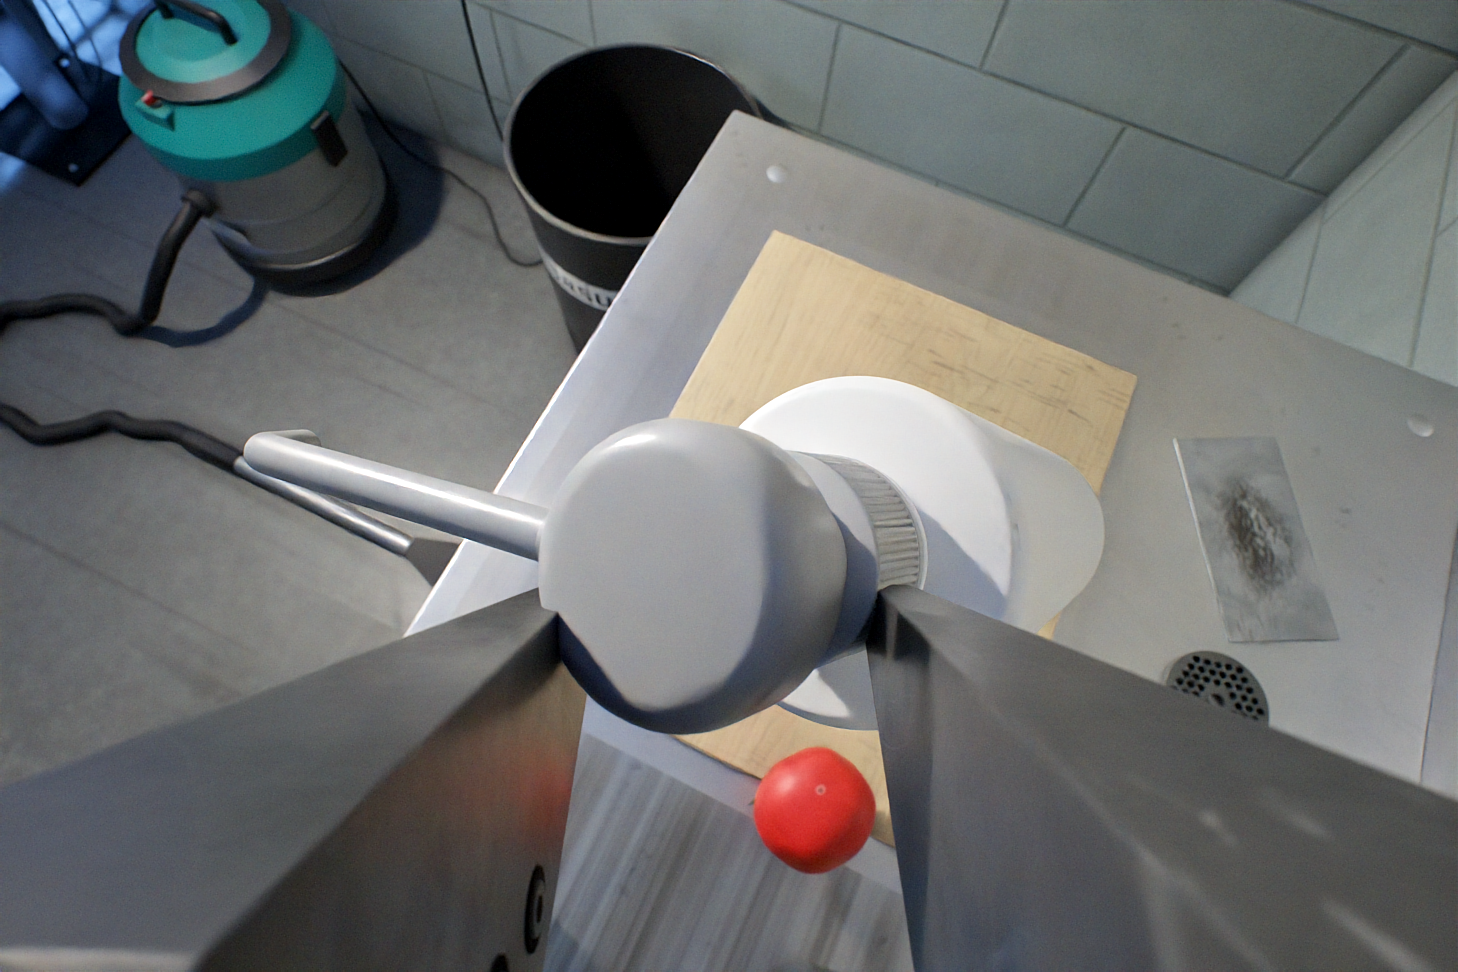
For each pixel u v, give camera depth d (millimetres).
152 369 1588
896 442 142
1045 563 150
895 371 587
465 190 1768
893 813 103
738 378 581
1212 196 1119
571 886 465
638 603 93
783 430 152
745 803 484
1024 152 1189
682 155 1420
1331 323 895
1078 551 205
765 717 496
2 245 1683
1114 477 568
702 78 1271
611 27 1328
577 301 1321
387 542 1440
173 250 1407
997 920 63
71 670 1377
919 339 597
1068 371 591
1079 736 57
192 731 57
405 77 1670
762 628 86
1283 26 913
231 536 1470
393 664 75
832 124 1297
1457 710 495
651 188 1503
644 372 588
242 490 1502
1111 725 60
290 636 1408
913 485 140
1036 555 139
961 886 73
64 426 1505
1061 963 51
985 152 1218
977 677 72
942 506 138
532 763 86
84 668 1378
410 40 1568
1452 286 716
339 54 1702
